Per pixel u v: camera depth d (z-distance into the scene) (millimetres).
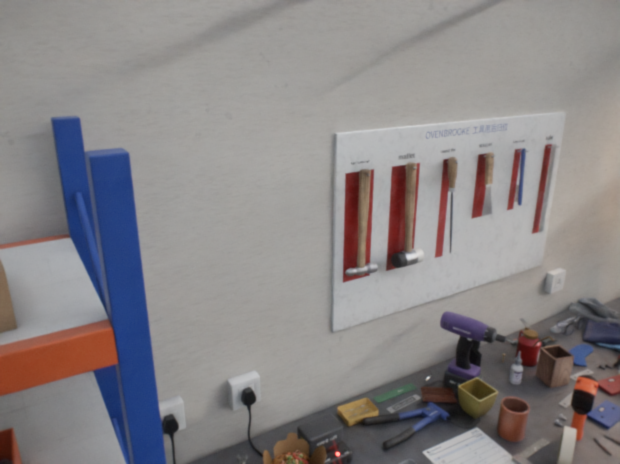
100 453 920
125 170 662
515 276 1995
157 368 1303
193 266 1273
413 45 1424
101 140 1079
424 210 1615
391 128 1455
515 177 1801
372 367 1719
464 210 1712
